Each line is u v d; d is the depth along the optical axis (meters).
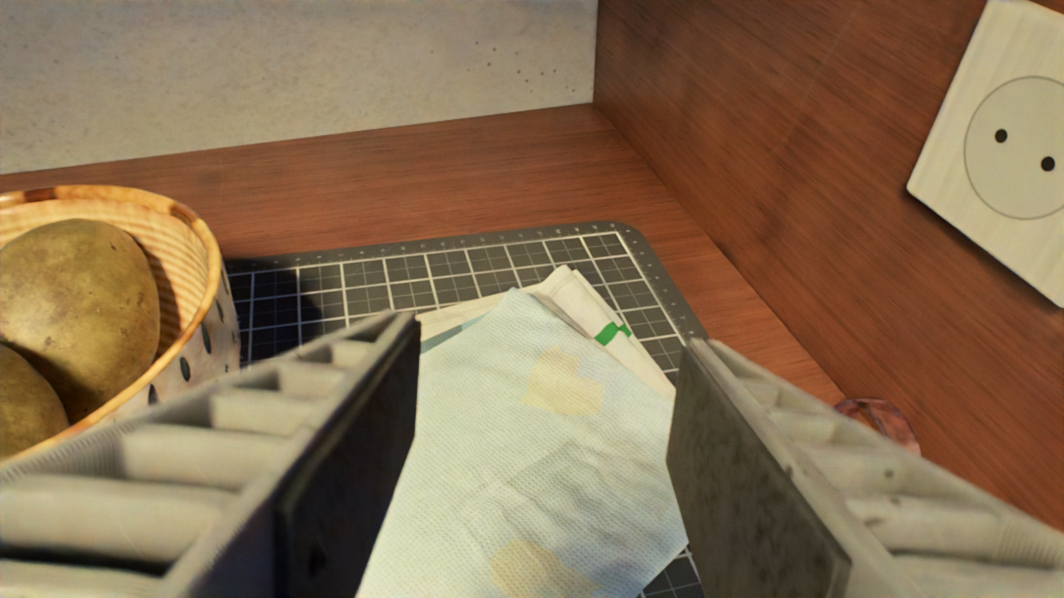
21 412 0.244
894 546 0.054
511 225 0.493
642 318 0.420
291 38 0.542
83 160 0.532
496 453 0.320
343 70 0.566
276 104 0.561
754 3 0.413
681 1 0.486
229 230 0.472
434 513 0.295
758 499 0.063
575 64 0.633
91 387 0.291
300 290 0.424
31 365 0.261
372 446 0.072
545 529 0.292
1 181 0.503
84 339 0.286
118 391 0.303
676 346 0.403
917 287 0.332
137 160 0.533
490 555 0.283
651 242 0.485
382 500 0.081
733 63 0.441
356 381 0.068
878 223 0.349
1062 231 0.254
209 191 0.506
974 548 0.054
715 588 0.073
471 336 0.376
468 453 0.319
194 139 0.552
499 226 0.491
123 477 0.054
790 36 0.388
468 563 0.280
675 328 0.415
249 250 0.457
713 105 0.469
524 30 0.602
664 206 0.521
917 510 0.053
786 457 0.060
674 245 0.484
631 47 0.567
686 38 0.488
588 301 0.402
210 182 0.515
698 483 0.083
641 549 0.285
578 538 0.291
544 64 0.623
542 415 0.338
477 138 0.585
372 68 0.573
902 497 0.055
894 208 0.338
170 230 0.321
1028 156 0.261
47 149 0.521
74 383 0.286
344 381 0.068
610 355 0.368
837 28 0.354
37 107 0.506
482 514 0.296
